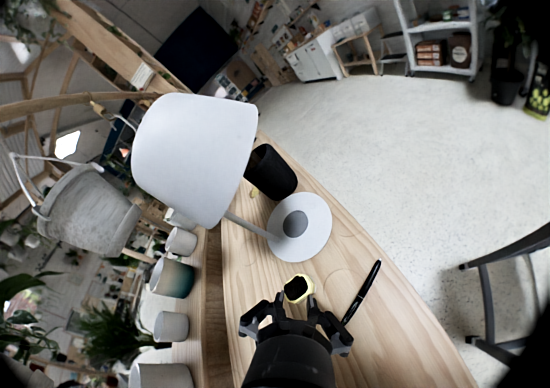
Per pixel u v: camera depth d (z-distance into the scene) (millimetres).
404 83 1055
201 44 4870
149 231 2186
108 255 148
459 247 349
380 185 848
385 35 1021
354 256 219
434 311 300
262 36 3426
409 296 125
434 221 502
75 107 2612
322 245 259
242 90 7230
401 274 151
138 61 631
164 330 238
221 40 4963
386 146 947
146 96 575
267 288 296
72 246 3318
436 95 728
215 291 394
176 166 113
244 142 122
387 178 832
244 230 477
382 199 794
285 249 312
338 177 1145
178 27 4154
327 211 293
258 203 510
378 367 90
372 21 997
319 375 50
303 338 84
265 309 161
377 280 171
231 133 120
